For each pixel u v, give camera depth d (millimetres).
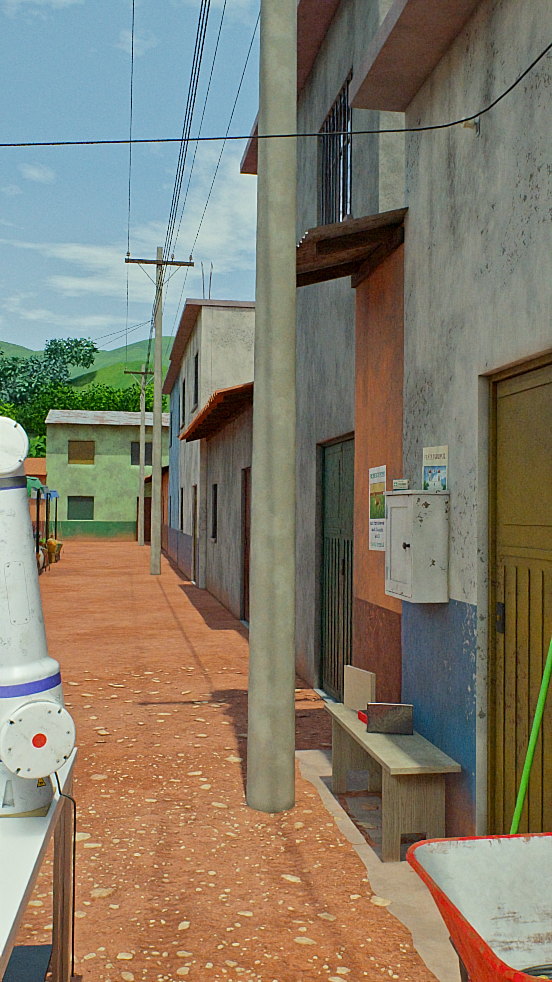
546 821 3209
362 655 5413
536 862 2394
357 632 5533
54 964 2517
